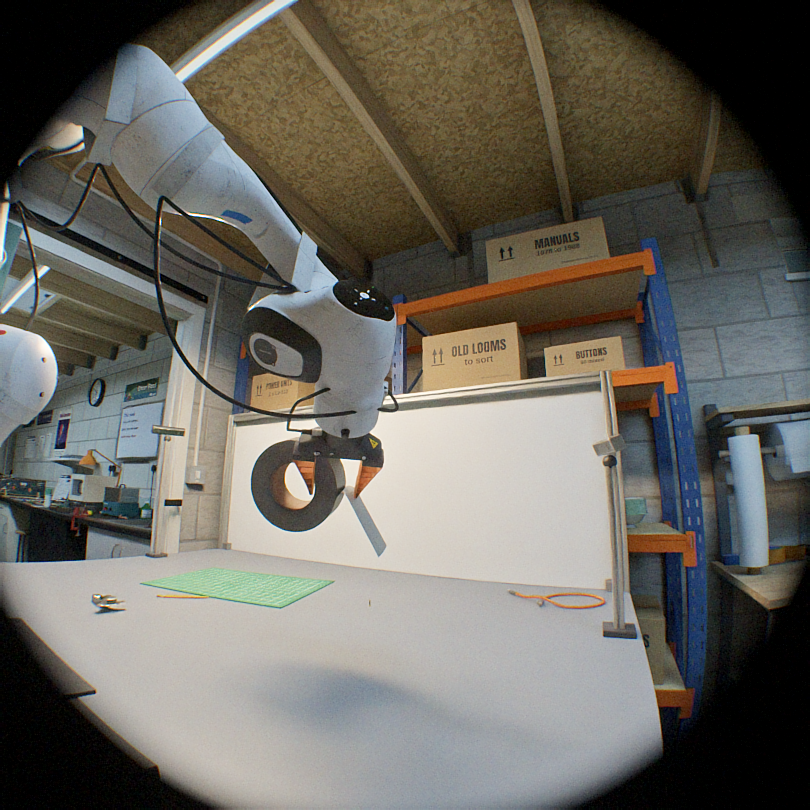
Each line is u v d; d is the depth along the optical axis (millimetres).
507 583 1104
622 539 974
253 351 435
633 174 1620
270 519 638
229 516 1700
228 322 2155
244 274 2263
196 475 1837
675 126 1334
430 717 421
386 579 1164
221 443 2037
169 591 918
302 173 1690
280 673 526
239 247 2214
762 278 1381
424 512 1275
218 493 1988
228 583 1038
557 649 611
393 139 1419
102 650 528
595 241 1334
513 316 1694
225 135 1421
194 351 1926
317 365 425
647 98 1235
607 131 1412
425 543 1252
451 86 1275
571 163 1594
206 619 737
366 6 1000
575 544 1046
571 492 1080
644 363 1544
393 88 1288
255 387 2032
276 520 637
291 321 412
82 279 1545
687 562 991
